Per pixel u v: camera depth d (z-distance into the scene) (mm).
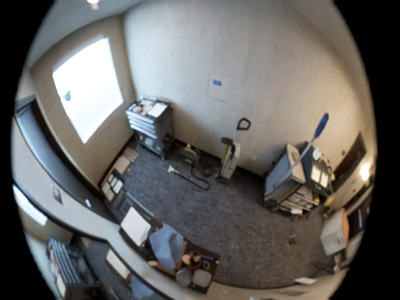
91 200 986
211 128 1828
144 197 1752
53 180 242
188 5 773
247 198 1791
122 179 1887
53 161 409
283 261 982
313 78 572
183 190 1881
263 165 1752
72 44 440
